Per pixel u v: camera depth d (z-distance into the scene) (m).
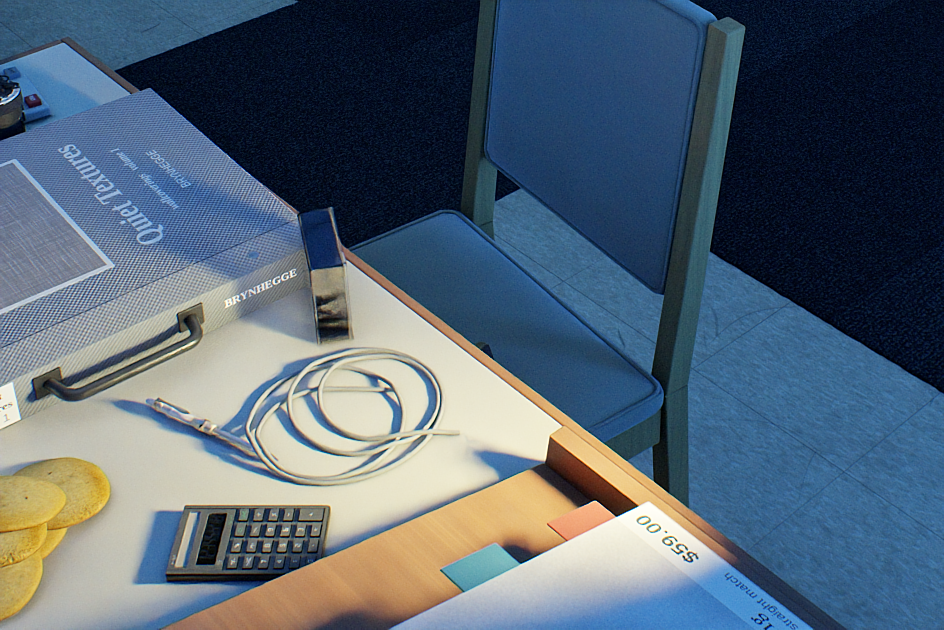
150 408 1.245
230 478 1.178
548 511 1.125
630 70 1.635
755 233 2.723
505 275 1.844
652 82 1.610
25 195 1.420
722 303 2.557
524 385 1.275
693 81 1.566
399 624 0.928
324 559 1.029
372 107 3.082
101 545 1.118
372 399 1.258
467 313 1.779
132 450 1.203
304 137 2.980
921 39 3.367
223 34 3.342
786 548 2.092
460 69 3.222
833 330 2.500
